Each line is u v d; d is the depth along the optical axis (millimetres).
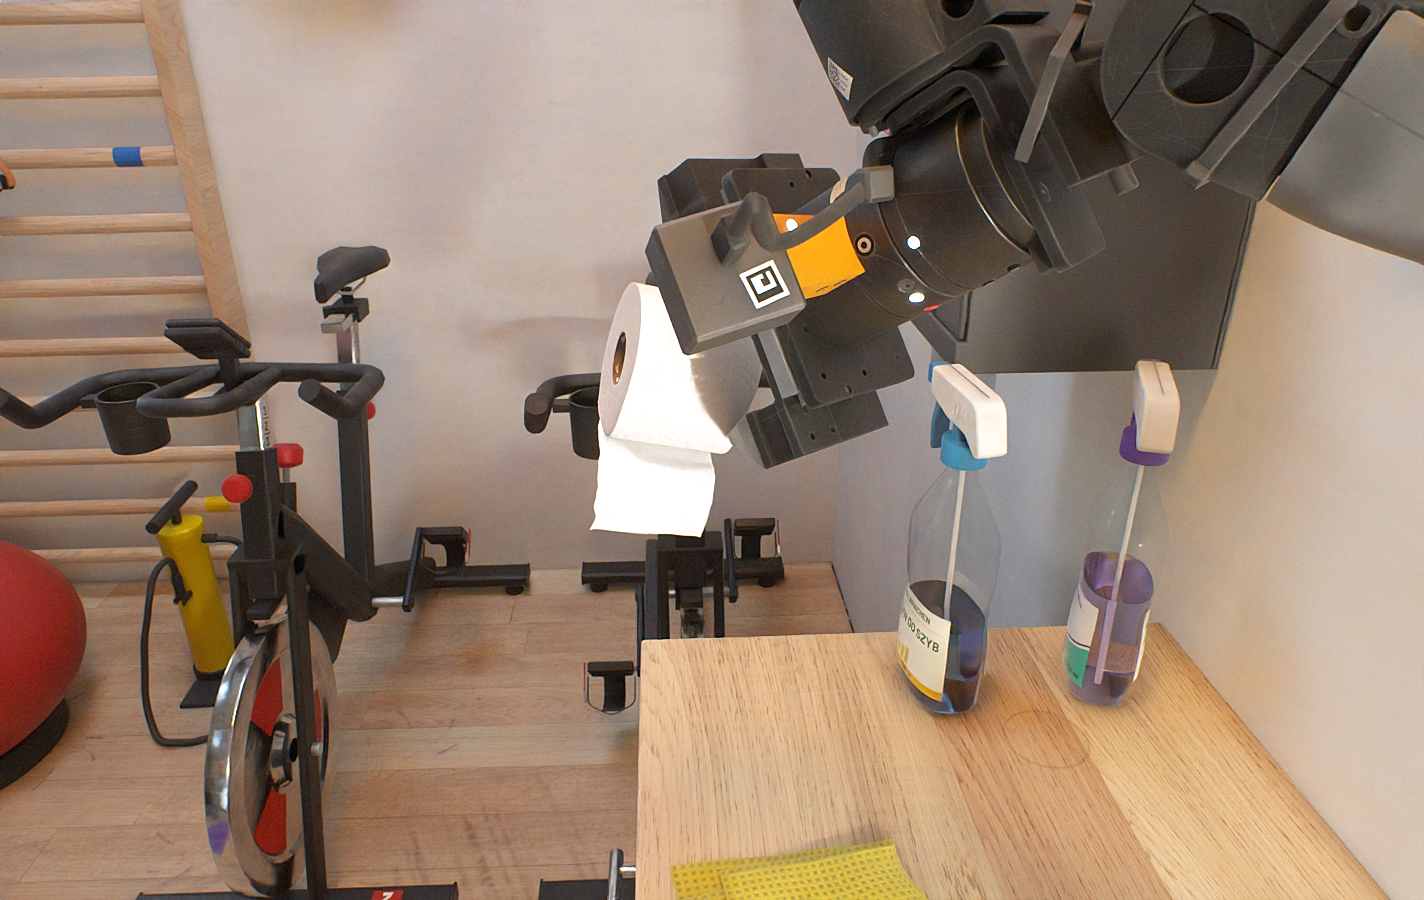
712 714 763
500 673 2224
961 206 312
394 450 2474
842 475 2479
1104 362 764
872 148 338
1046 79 288
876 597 2104
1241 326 740
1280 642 702
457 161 2166
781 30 2073
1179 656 824
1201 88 269
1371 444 605
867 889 596
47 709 1900
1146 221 715
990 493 1339
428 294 2298
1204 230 720
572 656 2282
